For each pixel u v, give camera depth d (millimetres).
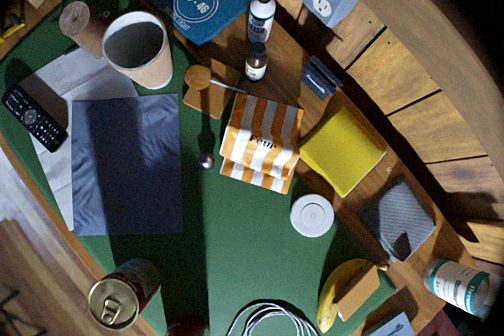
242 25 473
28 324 1276
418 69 347
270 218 458
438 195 513
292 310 453
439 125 385
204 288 453
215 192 459
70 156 460
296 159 418
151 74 387
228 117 464
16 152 460
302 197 446
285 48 472
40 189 458
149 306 451
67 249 1295
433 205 463
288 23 524
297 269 455
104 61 467
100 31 400
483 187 381
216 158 462
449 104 340
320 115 467
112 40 375
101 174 458
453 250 460
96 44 412
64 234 457
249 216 458
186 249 456
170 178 458
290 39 472
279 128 463
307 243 457
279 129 463
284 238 457
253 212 459
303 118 467
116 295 346
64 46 468
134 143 460
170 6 461
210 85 456
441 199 512
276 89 469
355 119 458
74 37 376
